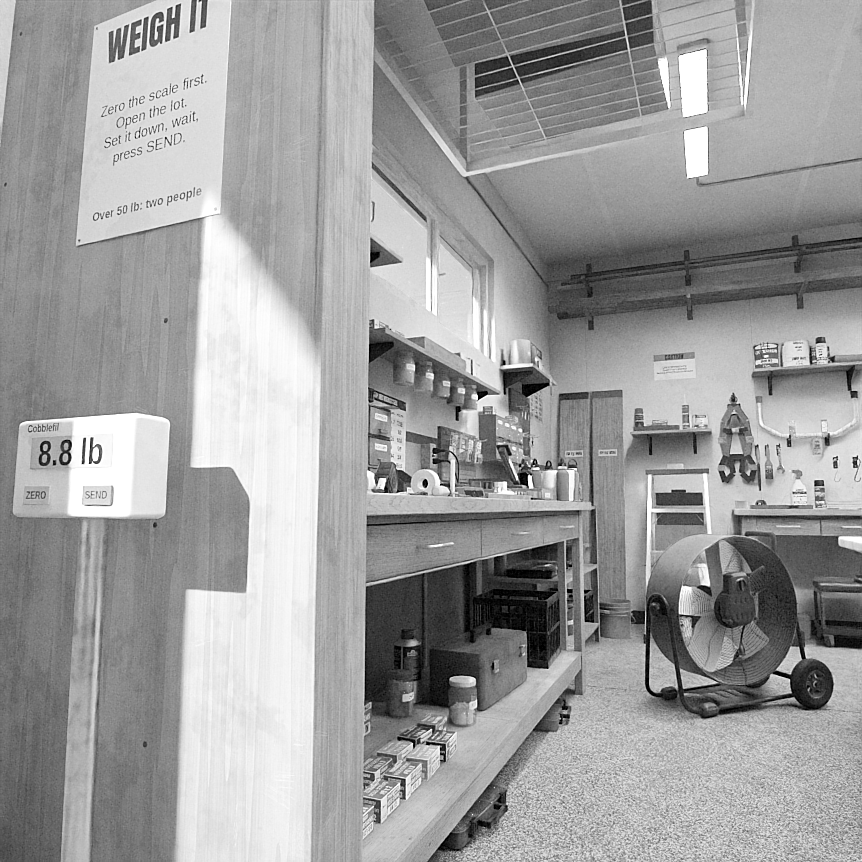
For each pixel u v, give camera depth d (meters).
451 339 3.288
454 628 3.143
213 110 0.969
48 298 1.071
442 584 3.029
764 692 3.051
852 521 4.016
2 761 0.993
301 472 0.836
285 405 0.858
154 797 0.870
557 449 5.262
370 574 1.200
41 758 0.961
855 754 2.270
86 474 0.806
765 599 3.092
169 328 0.955
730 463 4.711
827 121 3.389
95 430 0.809
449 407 3.218
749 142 3.598
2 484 1.064
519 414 4.329
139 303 0.986
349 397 0.901
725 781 2.058
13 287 1.111
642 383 5.058
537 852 1.637
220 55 0.977
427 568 1.442
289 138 0.907
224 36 0.978
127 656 0.916
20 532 1.033
